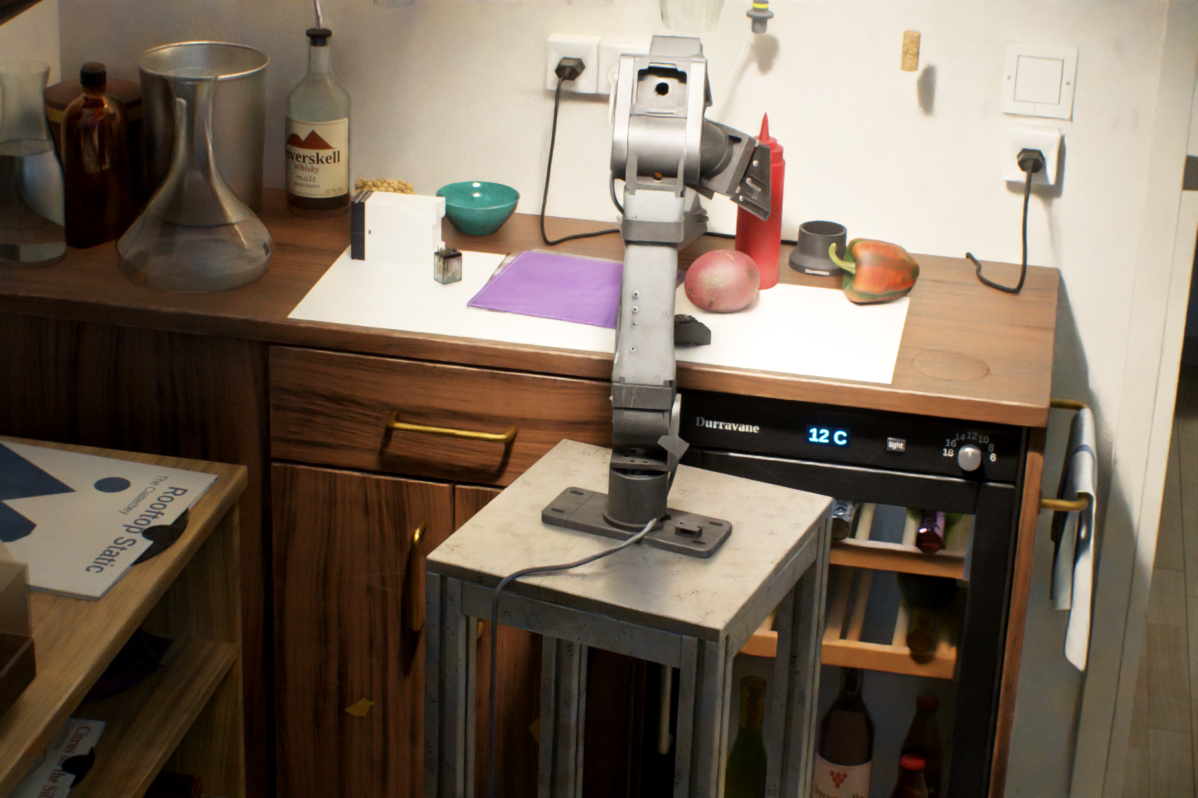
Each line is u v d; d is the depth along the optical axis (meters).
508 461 2.880
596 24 3.165
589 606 2.431
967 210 3.158
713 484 2.677
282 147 3.309
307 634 3.017
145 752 2.728
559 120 3.221
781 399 2.833
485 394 2.855
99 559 2.646
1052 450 3.252
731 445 2.850
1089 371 3.204
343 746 3.065
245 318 2.879
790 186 3.193
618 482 2.533
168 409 2.968
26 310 2.930
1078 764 3.394
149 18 3.279
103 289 2.943
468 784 2.600
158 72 3.196
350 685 3.031
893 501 2.836
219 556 2.926
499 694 2.995
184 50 3.215
